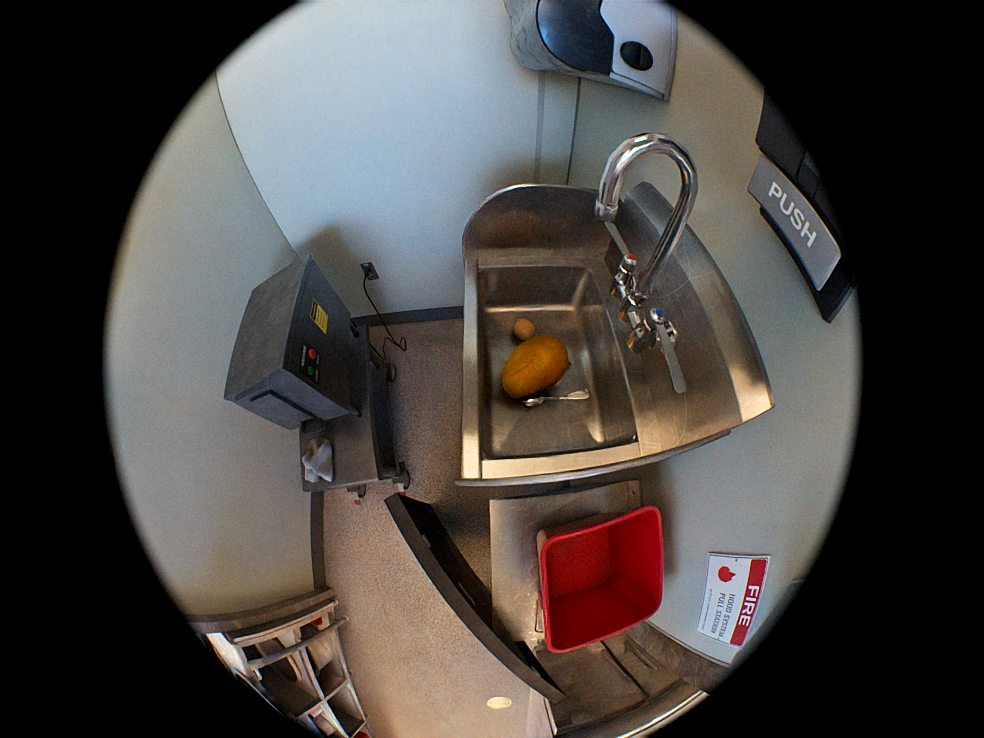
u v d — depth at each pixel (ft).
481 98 1.546
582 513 1.468
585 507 1.485
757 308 0.465
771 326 0.396
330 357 2.094
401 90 1.359
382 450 3.197
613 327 1.345
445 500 3.446
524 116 1.720
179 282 0.844
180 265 0.805
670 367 0.738
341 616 2.333
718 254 0.643
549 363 1.416
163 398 0.673
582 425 1.514
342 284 3.797
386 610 2.526
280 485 2.431
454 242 3.291
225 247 1.490
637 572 0.937
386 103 1.458
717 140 0.356
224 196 1.189
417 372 4.445
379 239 3.104
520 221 1.389
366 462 2.333
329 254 3.169
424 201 2.665
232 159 1.034
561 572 1.275
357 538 3.128
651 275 0.820
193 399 1.146
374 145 1.880
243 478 1.747
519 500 1.556
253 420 2.144
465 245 1.556
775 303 0.358
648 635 0.657
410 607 2.590
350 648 1.956
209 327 1.423
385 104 1.466
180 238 0.690
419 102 1.526
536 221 1.383
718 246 0.629
